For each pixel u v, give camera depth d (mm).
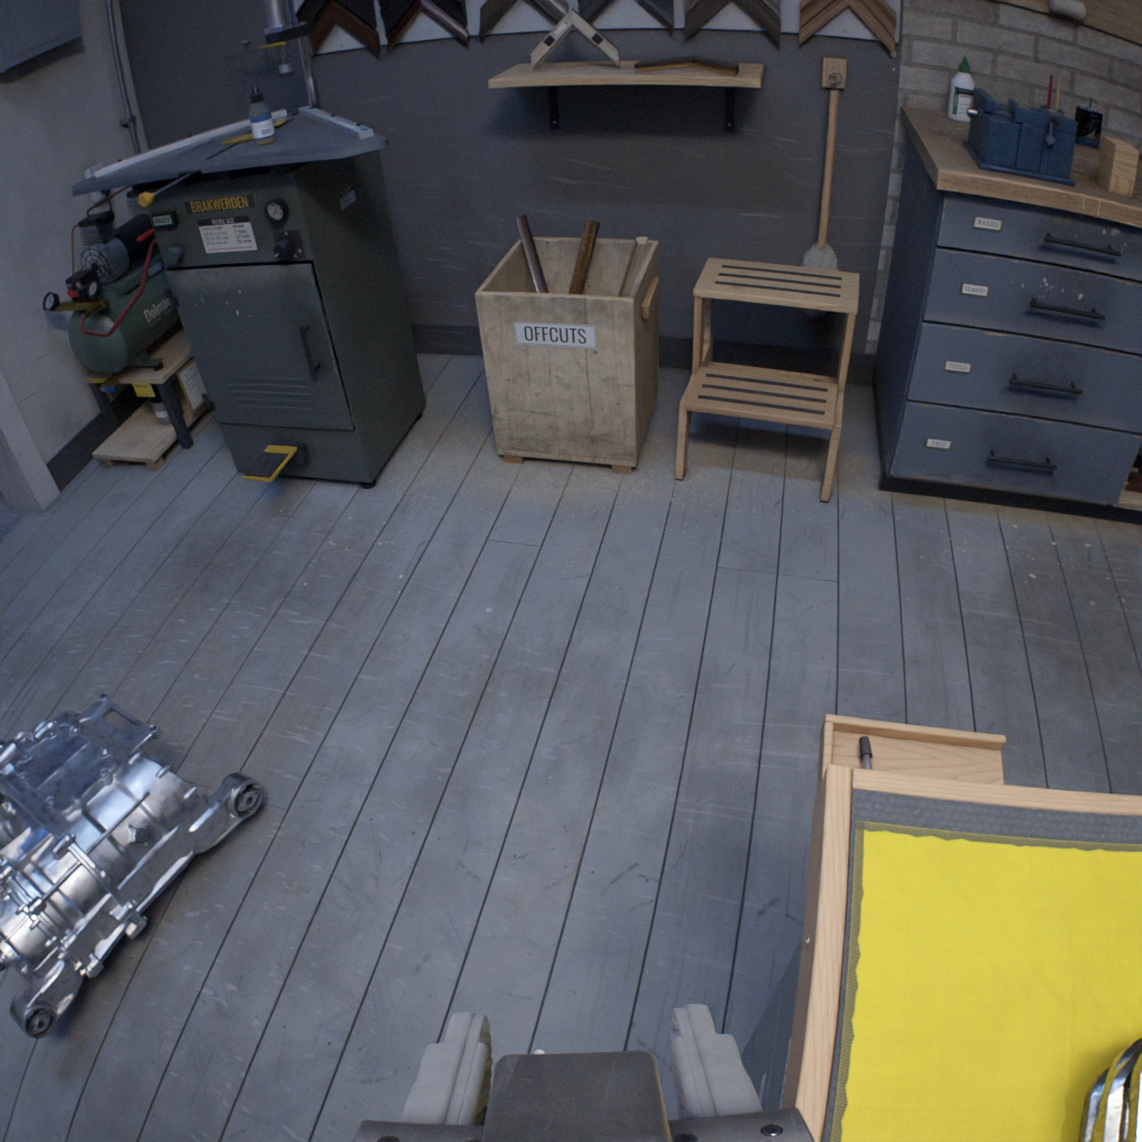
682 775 1433
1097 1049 277
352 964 1202
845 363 1902
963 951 330
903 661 1591
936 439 1759
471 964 1197
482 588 1827
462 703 1589
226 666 1698
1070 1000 300
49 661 1736
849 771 413
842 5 1626
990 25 1560
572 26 1727
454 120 2109
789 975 558
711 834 1341
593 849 1338
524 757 1486
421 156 2207
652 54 1865
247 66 2090
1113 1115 214
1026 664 1547
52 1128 919
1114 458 1649
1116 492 1705
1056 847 361
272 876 1323
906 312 1771
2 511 2225
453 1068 188
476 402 2425
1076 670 1520
